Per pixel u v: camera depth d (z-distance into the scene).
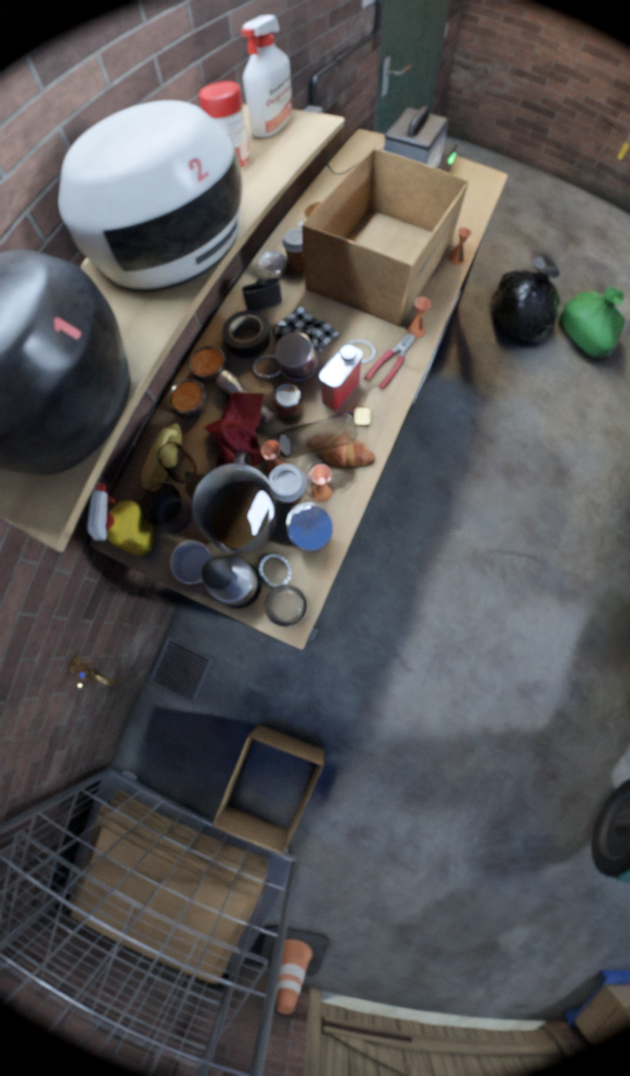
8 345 0.386
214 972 1.337
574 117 1.933
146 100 0.551
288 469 1.019
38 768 1.186
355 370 1.091
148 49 0.461
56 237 0.585
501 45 1.643
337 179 1.334
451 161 1.295
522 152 2.396
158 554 1.112
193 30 0.499
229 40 0.590
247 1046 1.088
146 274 0.593
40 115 0.398
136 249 0.531
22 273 0.395
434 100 2.028
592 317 1.987
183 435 1.164
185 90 0.609
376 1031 1.371
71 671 1.229
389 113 1.571
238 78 0.703
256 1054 0.560
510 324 2.069
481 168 1.360
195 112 0.452
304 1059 1.089
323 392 1.112
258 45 0.532
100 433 0.572
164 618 1.875
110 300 0.657
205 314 1.184
